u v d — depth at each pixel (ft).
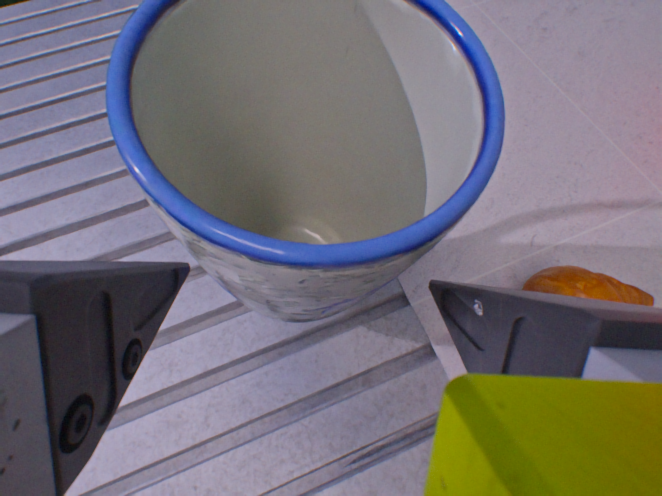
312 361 0.719
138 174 0.201
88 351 0.177
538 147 0.923
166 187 0.200
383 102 0.392
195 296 0.787
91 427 0.185
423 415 0.669
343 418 0.672
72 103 1.061
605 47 1.078
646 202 0.843
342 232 0.652
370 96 0.398
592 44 1.085
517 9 1.170
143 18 0.241
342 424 0.668
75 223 0.889
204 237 0.197
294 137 0.492
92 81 1.100
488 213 0.845
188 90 0.324
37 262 0.204
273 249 0.194
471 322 0.269
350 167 0.518
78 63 1.139
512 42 1.102
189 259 0.826
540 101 0.992
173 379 0.713
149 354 0.736
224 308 0.779
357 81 0.391
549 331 0.183
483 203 0.857
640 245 0.796
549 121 0.960
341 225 0.643
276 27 0.338
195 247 0.227
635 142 0.920
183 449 0.659
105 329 0.197
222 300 0.780
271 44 0.353
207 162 0.413
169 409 0.689
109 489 0.669
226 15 0.304
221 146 0.427
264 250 0.194
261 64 0.370
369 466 0.639
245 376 0.711
